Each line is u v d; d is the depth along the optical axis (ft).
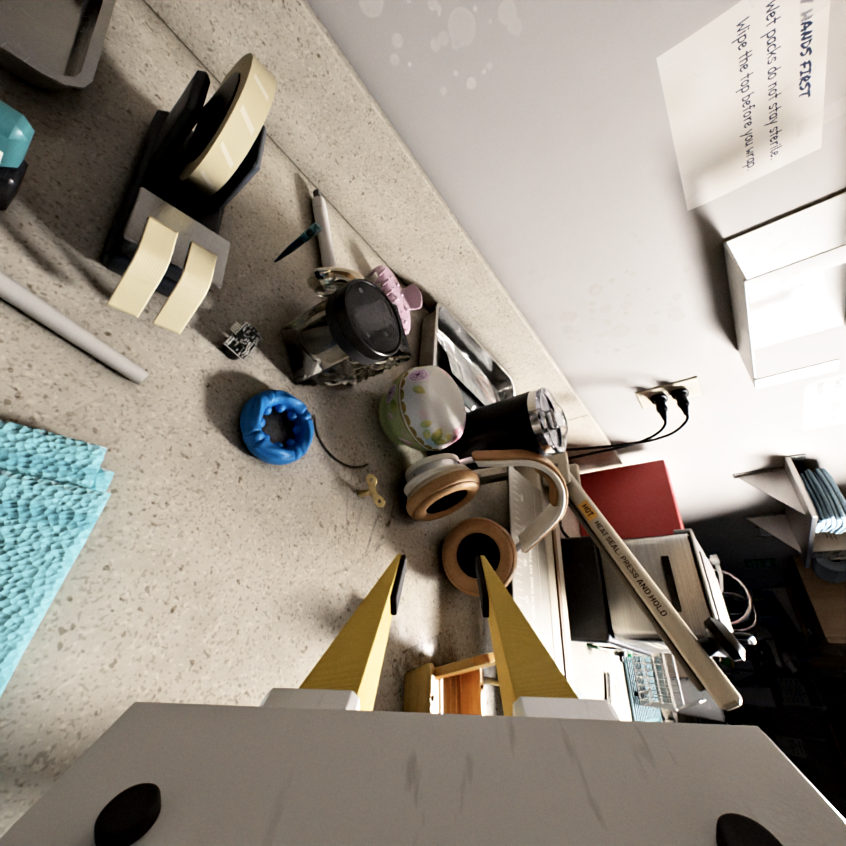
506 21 1.242
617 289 2.052
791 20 1.184
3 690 0.592
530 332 2.279
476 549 1.651
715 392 2.686
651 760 0.167
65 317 0.816
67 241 0.888
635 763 0.165
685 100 1.365
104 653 0.751
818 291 1.943
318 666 0.290
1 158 0.707
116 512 0.825
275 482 1.143
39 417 0.769
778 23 1.191
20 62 0.854
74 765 0.167
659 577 2.264
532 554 1.949
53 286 0.844
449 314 2.119
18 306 0.770
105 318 0.907
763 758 0.167
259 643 0.985
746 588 4.873
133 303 0.891
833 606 5.112
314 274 1.268
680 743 0.174
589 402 2.911
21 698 0.655
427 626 1.495
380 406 1.606
